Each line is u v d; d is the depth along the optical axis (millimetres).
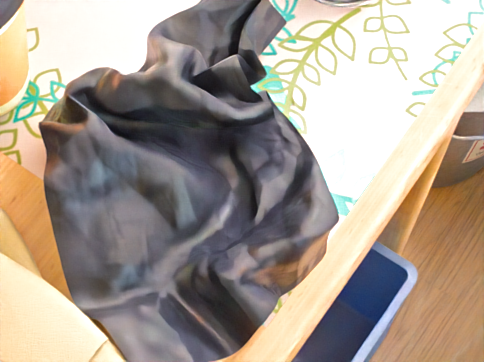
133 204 531
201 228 546
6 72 537
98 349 485
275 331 527
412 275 1121
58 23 608
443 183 1385
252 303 504
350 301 1307
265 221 534
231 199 554
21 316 484
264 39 582
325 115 581
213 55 577
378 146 573
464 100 589
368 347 1087
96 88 535
